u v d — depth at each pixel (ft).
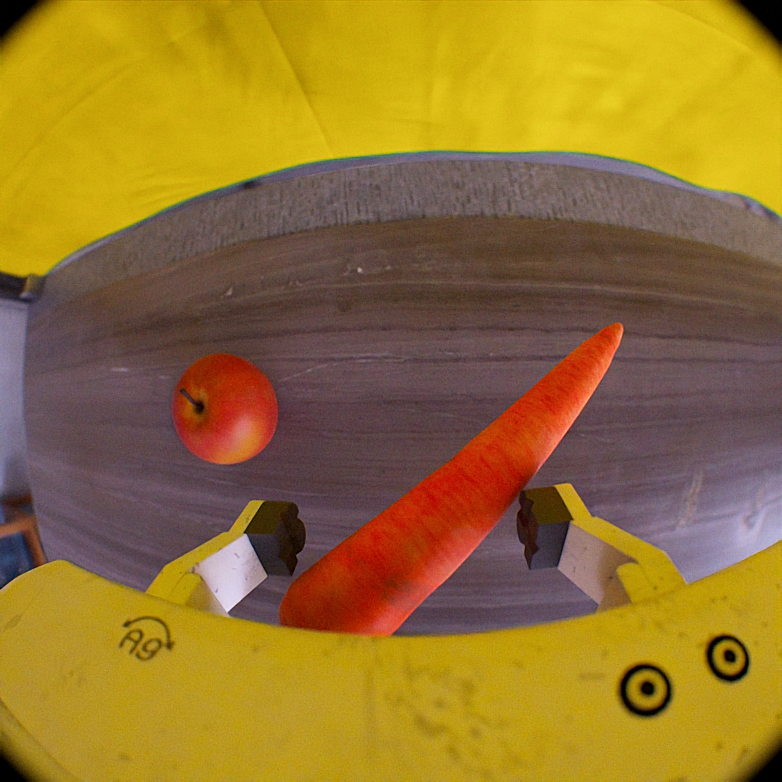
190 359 0.728
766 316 0.508
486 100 0.452
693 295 0.554
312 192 0.685
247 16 0.247
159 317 0.744
